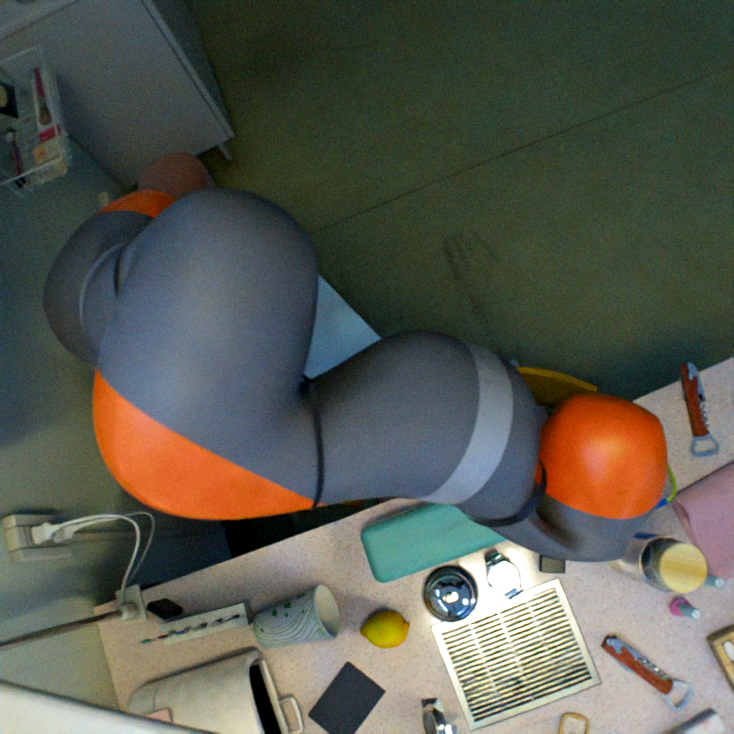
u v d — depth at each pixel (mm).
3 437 907
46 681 780
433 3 2019
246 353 355
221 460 369
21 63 1356
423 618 856
